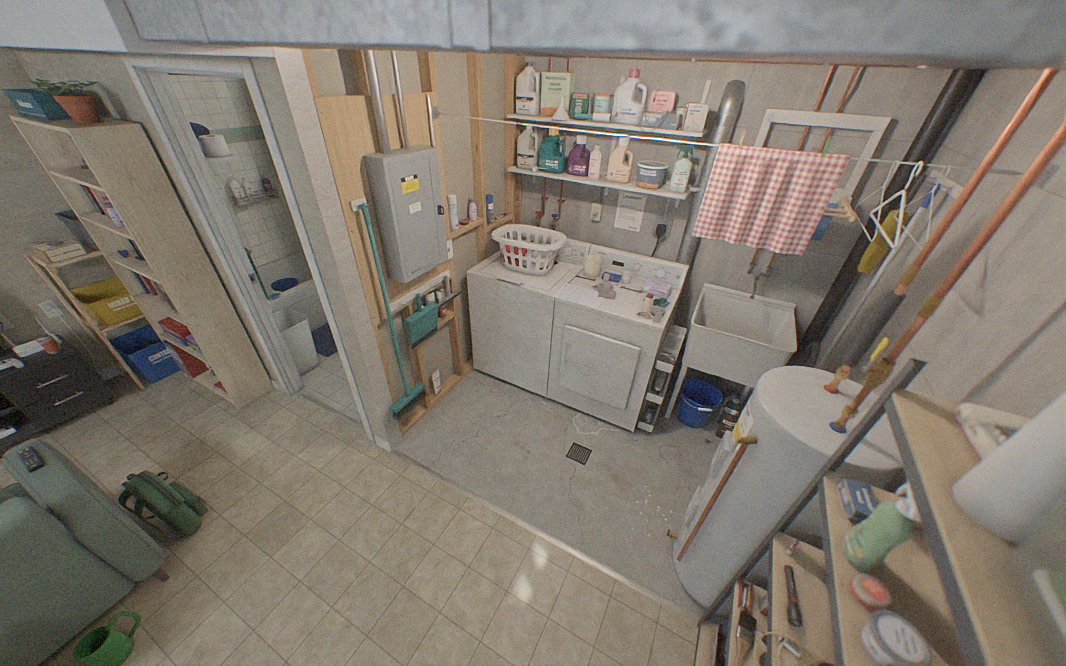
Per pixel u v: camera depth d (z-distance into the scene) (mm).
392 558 1953
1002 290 1129
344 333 1996
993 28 362
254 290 2387
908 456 735
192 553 1942
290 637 1674
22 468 1645
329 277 1791
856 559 838
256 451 2453
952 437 753
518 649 1666
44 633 1439
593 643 1692
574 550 2013
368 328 1995
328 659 1617
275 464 2380
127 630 1676
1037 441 539
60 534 1405
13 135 2242
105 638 1602
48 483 1589
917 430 765
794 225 1444
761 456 1296
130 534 1599
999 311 1113
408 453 2479
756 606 1394
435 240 2073
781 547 1217
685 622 1768
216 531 2035
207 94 2952
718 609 1764
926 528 632
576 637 1708
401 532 2063
